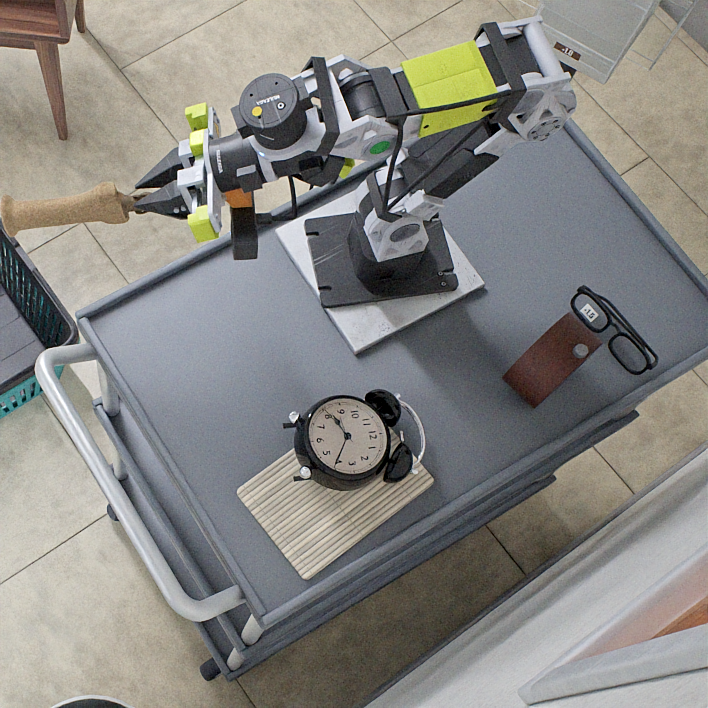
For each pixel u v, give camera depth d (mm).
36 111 2449
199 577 1497
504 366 1289
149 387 1269
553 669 694
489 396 1274
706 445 2061
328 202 1365
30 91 2468
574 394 1278
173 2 2568
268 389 1272
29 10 2078
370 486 1227
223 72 2498
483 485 1220
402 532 1200
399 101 970
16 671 2004
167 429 1251
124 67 2500
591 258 1344
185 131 2438
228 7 2566
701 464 1762
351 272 1305
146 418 1240
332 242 1320
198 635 2035
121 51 2514
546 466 1567
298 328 1301
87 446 1177
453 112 984
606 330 1309
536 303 1320
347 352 1291
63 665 2009
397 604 2064
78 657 2015
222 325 1300
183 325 1299
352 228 1287
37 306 2098
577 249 1348
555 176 1386
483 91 977
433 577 2084
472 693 993
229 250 1337
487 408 1269
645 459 2180
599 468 2171
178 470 1219
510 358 1293
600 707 559
